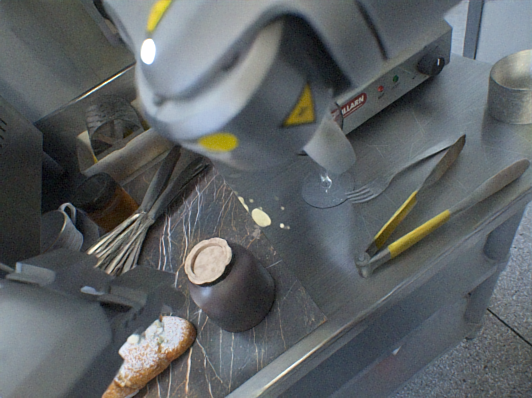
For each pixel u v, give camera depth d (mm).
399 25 82
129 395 354
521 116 409
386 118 511
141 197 601
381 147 477
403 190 419
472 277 679
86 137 730
